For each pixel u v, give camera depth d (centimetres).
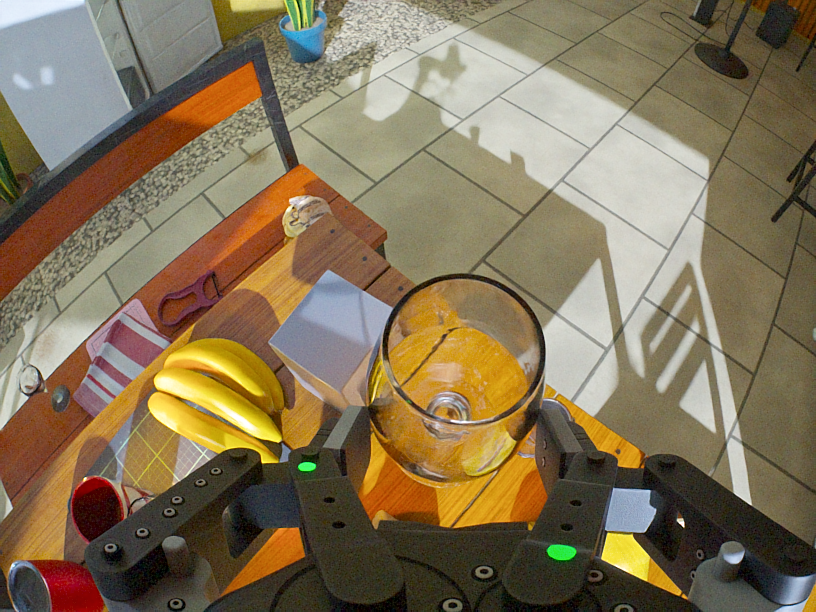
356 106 190.4
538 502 47.1
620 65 236.2
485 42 232.4
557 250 157.6
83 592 26.0
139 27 148.9
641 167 188.2
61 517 33.6
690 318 147.3
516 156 182.4
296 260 62.0
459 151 180.3
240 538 8.6
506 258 153.3
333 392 40.1
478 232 158.2
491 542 7.5
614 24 267.0
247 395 44.8
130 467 40.6
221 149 168.0
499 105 200.6
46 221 57.7
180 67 182.8
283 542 40.3
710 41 278.0
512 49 231.1
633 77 230.6
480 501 46.6
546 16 260.2
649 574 42.3
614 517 10.2
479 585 6.3
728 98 235.1
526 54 229.6
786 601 5.2
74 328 113.6
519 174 176.7
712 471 116.2
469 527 8.2
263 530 9.2
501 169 177.1
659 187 182.6
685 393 130.9
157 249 137.2
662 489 9.5
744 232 174.3
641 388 130.9
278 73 200.7
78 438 40.6
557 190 174.1
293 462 9.8
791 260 168.8
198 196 152.9
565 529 7.4
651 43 259.0
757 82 255.0
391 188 165.3
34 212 54.1
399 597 5.1
